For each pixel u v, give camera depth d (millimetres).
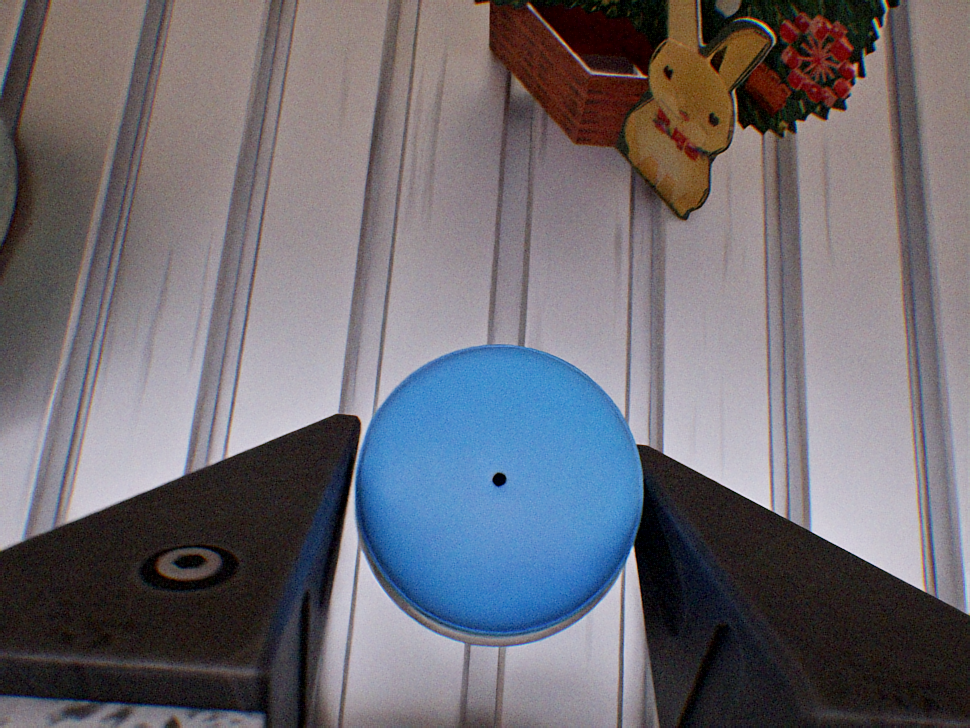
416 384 97
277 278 215
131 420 205
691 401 207
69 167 224
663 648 88
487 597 89
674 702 83
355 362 218
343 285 215
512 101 244
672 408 206
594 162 225
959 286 215
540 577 89
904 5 243
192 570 62
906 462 202
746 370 209
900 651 64
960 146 227
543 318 212
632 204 222
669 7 166
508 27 216
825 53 152
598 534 91
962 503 200
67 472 213
